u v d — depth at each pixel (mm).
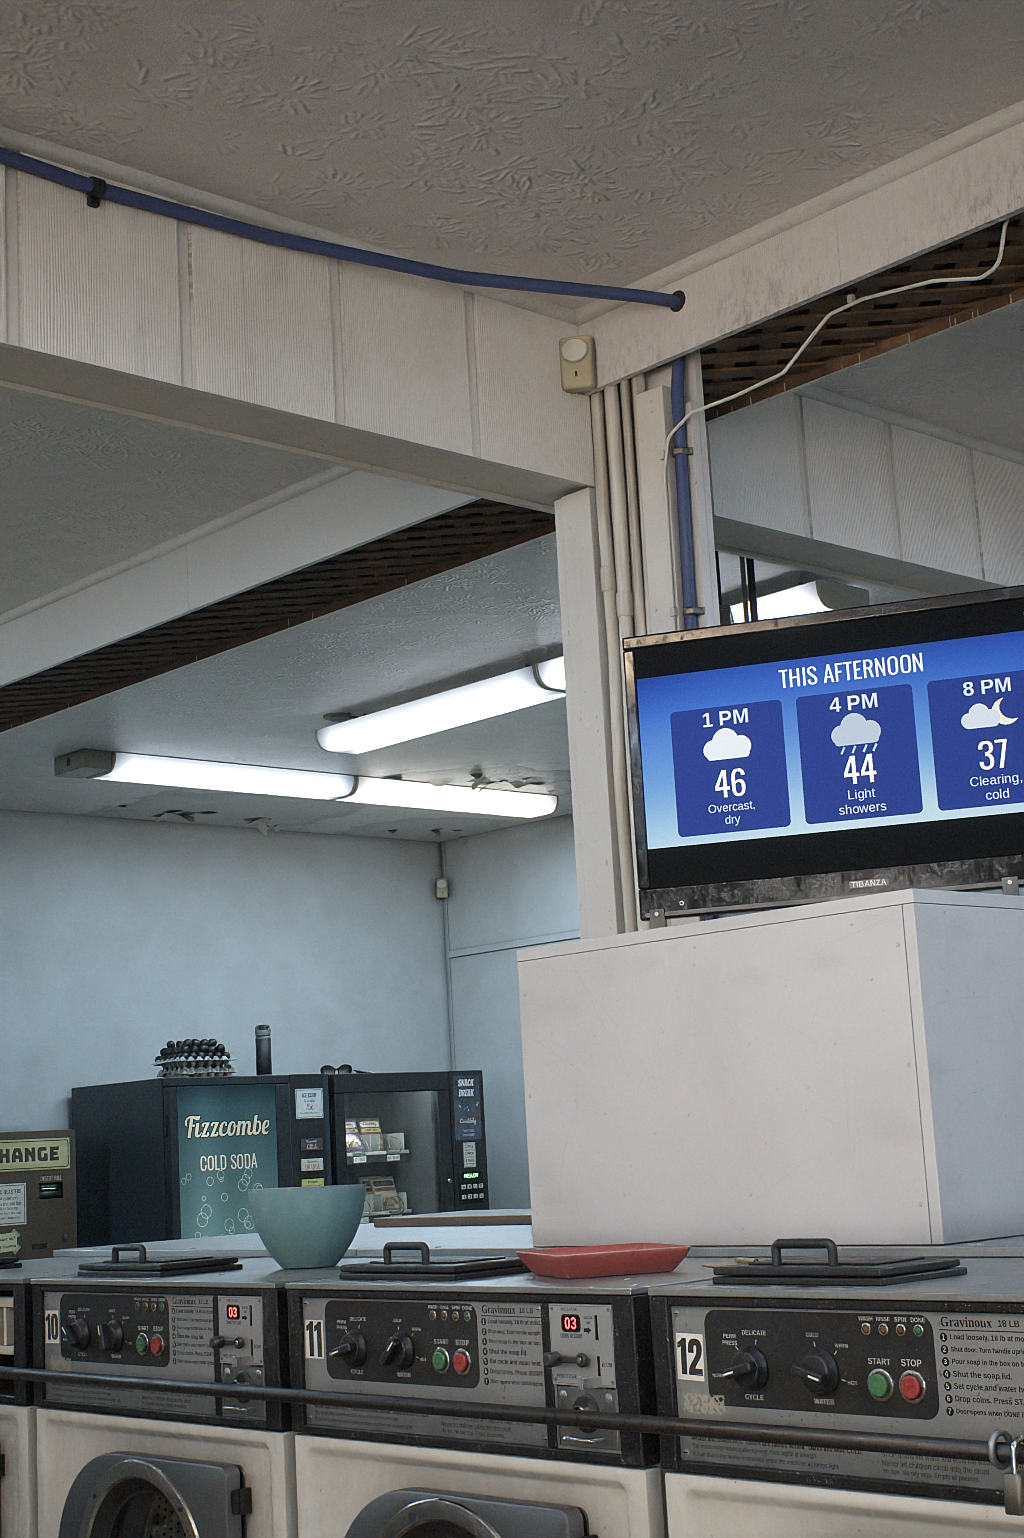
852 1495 2126
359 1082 9472
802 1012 2800
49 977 9434
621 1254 2579
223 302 3361
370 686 7365
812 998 2789
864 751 3216
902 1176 2659
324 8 2835
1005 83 3145
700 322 3696
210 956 10045
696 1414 2293
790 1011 2815
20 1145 8765
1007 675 3163
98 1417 3165
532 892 10610
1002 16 2954
